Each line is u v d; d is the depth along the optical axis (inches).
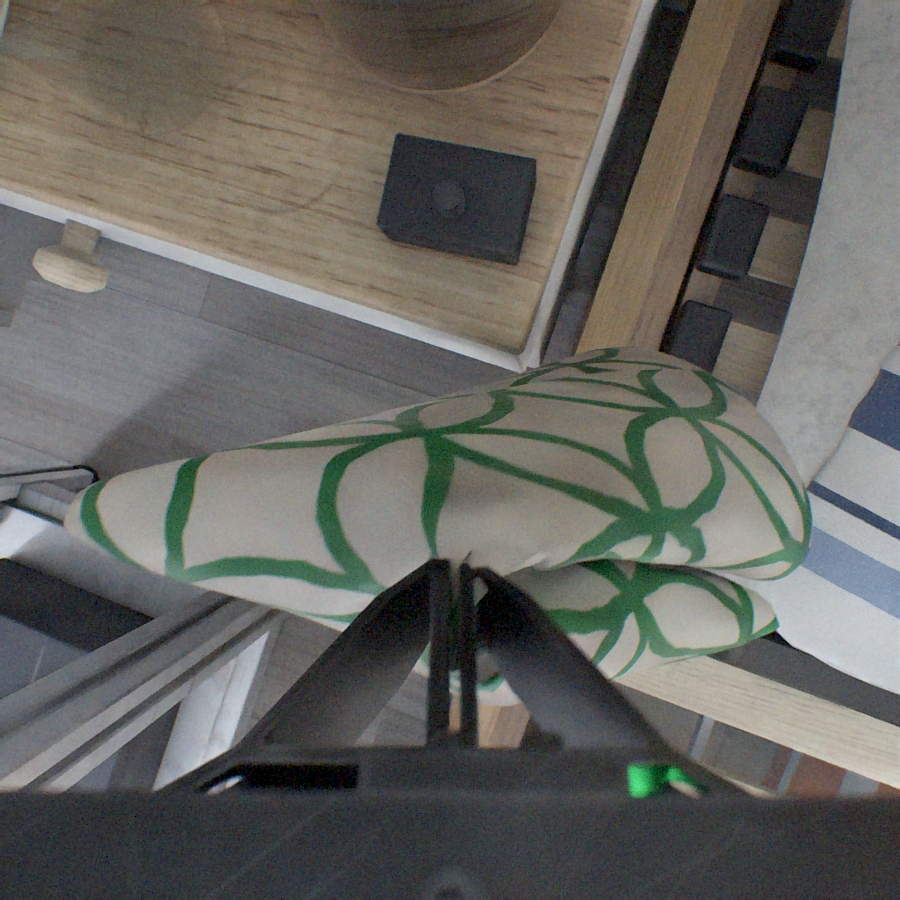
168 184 11.10
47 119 11.29
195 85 10.99
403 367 31.45
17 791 2.45
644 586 7.09
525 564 5.04
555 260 11.34
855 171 15.98
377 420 7.03
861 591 15.75
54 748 14.01
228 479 6.06
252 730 3.97
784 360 16.45
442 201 9.27
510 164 9.61
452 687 6.07
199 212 11.05
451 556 5.07
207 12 10.93
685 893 2.19
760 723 19.24
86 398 33.25
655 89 29.80
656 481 6.39
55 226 31.36
